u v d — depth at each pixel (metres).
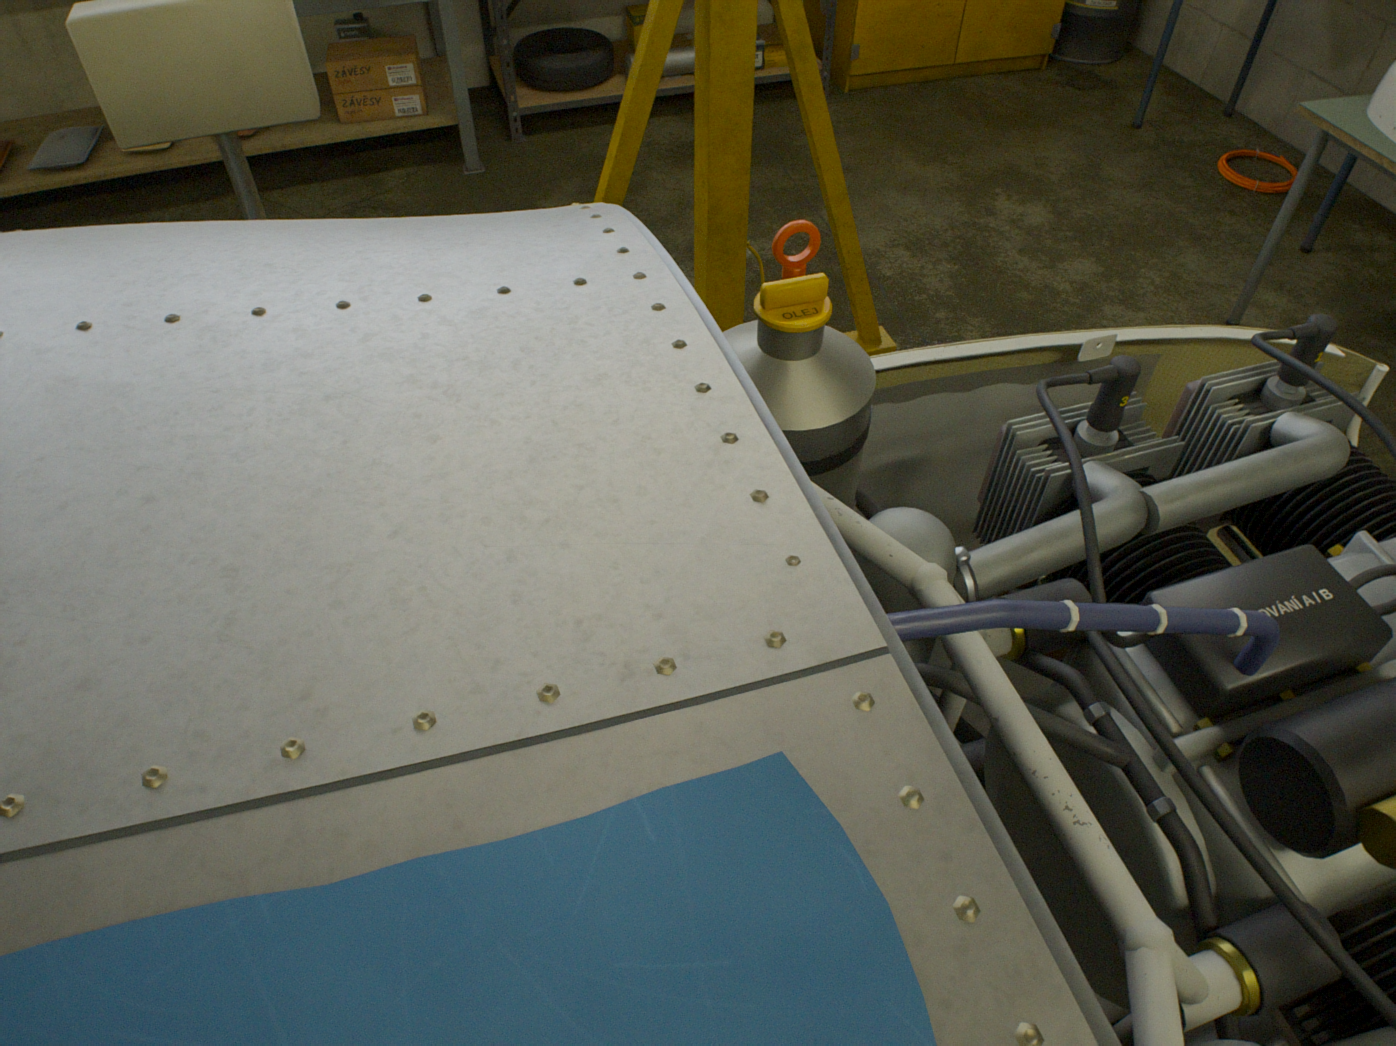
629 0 3.511
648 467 0.315
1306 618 0.491
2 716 0.230
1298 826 0.417
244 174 1.360
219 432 0.313
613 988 0.201
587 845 0.222
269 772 0.228
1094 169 3.162
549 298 0.392
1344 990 0.465
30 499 0.284
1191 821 0.457
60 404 0.318
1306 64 3.188
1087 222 2.920
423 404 0.333
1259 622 0.430
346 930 0.203
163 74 1.212
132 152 2.856
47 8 2.923
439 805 0.227
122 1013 0.187
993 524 0.748
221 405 0.324
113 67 1.186
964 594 0.549
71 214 2.931
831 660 0.262
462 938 0.205
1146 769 0.444
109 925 0.199
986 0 3.423
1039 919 0.219
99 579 0.264
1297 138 3.300
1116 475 0.628
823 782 0.238
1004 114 3.442
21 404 0.317
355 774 0.230
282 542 0.281
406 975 0.198
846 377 0.586
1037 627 0.388
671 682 0.256
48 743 0.227
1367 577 0.521
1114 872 0.340
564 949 0.205
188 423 0.316
